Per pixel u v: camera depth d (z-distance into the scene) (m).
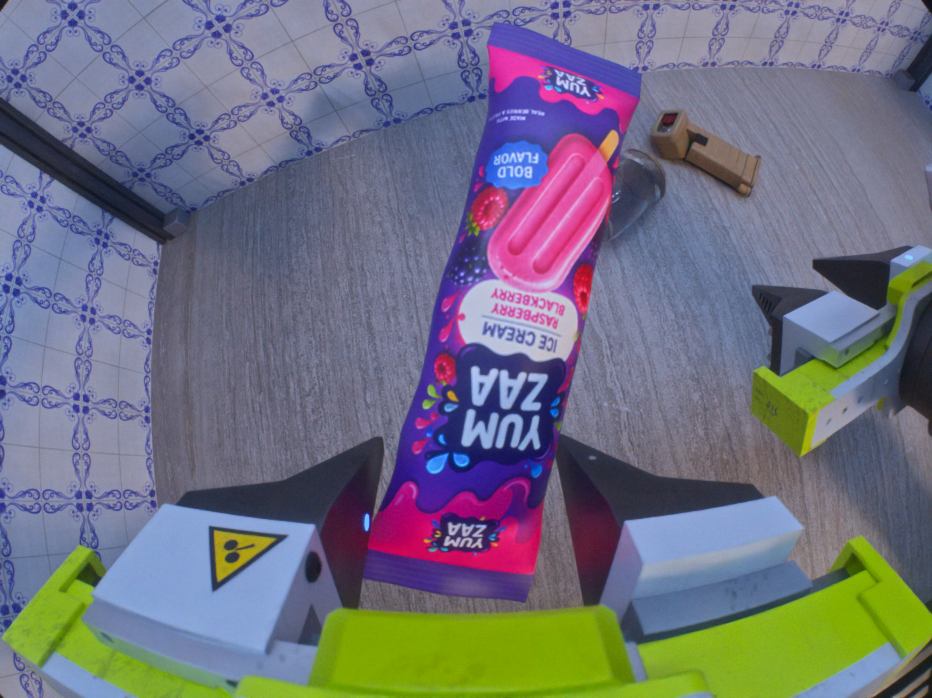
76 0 0.147
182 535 0.060
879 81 0.328
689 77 0.379
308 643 0.056
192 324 0.420
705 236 0.332
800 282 0.304
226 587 0.051
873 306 0.150
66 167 0.278
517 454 0.105
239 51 0.277
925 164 0.289
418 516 0.106
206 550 0.058
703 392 0.303
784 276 0.308
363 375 0.361
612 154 0.110
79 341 0.315
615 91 0.118
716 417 0.296
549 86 0.107
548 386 0.105
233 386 0.387
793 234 0.315
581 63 0.119
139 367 0.400
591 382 0.323
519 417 0.103
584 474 0.094
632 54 0.363
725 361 0.304
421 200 0.395
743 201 0.332
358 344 0.370
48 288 0.278
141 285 0.422
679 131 0.321
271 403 0.373
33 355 0.252
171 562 0.054
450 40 0.328
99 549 0.274
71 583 0.051
